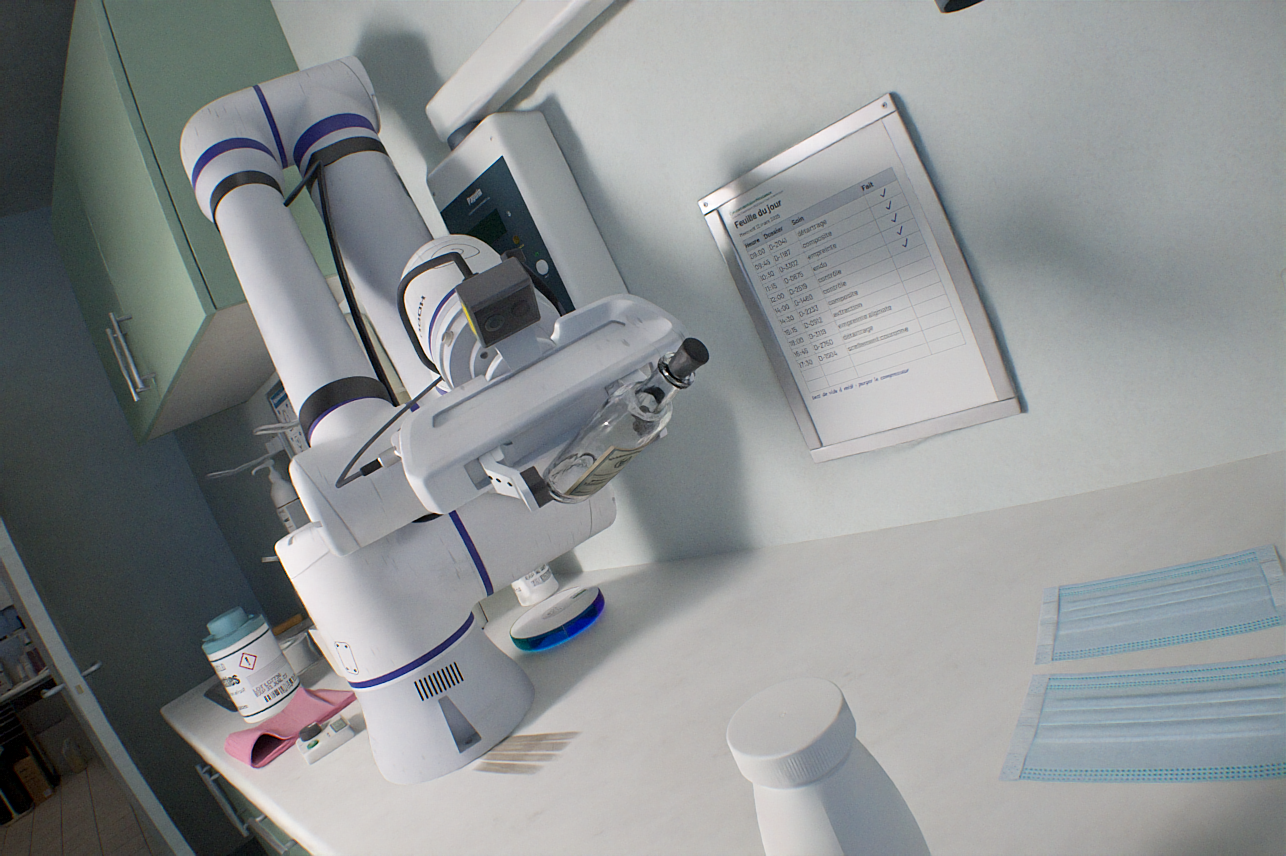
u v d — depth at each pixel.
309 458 0.563
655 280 0.829
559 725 0.660
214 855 2.217
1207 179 0.446
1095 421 0.573
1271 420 0.470
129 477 2.389
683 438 0.895
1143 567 0.451
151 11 0.950
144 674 2.249
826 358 0.720
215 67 1.016
